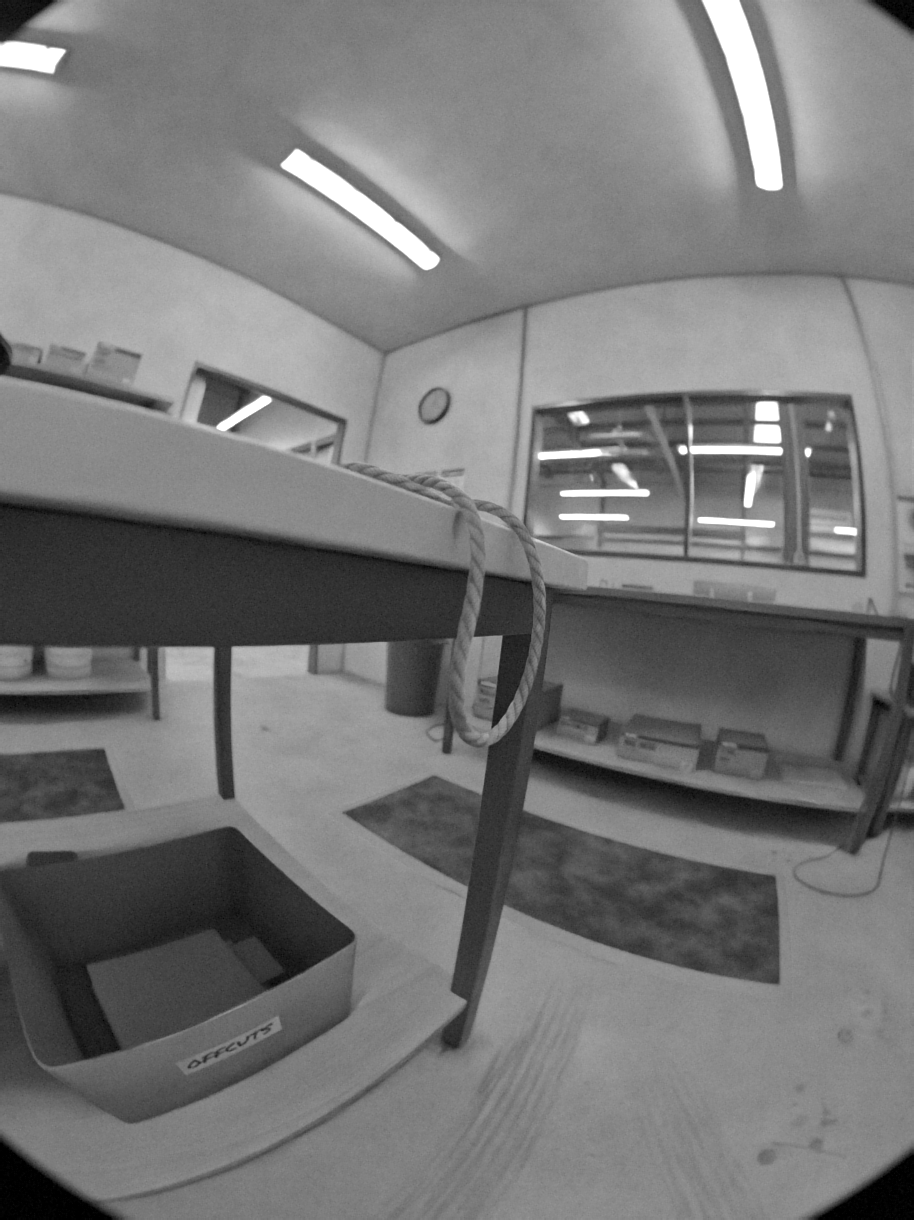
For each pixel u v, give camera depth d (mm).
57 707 1354
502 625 354
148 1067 110
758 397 1700
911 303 969
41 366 1126
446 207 1639
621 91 711
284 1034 256
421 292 2488
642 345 2066
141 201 1150
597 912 832
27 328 1067
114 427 90
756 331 1644
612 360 2182
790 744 1524
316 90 766
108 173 817
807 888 752
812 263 1278
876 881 643
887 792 897
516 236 1837
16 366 1015
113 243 1295
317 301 2576
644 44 422
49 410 70
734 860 1001
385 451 3288
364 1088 233
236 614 163
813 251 1189
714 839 1154
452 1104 292
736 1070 259
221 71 496
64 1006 151
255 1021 227
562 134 1040
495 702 432
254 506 137
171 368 1942
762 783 1205
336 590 208
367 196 1533
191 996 270
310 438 7152
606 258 1891
